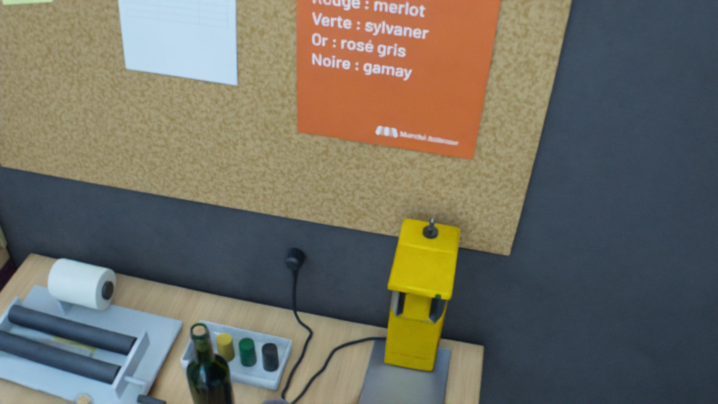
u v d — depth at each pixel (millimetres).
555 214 1111
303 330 1351
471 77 970
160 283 1426
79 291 1210
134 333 1286
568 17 888
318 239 1260
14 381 1170
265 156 1147
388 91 1014
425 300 1145
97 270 1231
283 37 991
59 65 1105
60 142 1225
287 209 1216
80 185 1301
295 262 1266
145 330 1243
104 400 1154
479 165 1070
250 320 1362
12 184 1347
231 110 1098
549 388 1415
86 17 1030
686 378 1314
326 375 1265
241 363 1266
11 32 1076
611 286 1189
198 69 1054
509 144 1033
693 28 852
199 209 1273
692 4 830
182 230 1322
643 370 1322
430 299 1141
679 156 988
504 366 1394
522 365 1381
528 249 1173
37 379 1172
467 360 1312
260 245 1303
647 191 1042
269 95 1064
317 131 1088
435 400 1223
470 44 936
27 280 1399
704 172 995
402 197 1144
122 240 1382
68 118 1181
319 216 1211
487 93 984
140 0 990
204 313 1368
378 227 1200
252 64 1032
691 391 1339
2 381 1179
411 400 1221
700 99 918
